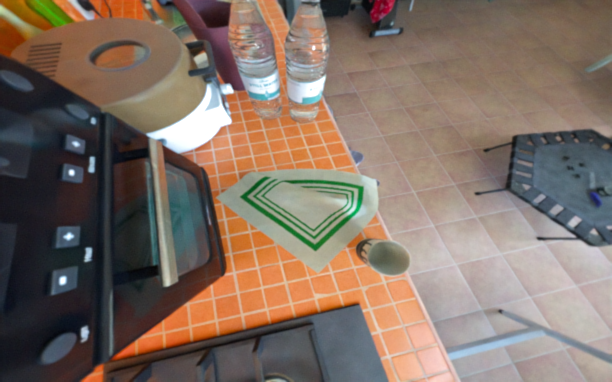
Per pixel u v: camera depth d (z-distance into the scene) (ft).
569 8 7.663
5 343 0.315
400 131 5.326
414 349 1.137
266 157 1.613
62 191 0.472
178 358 1.067
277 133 1.705
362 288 1.255
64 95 0.566
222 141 1.669
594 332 3.624
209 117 1.421
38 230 0.404
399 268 1.053
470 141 5.222
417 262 4.056
